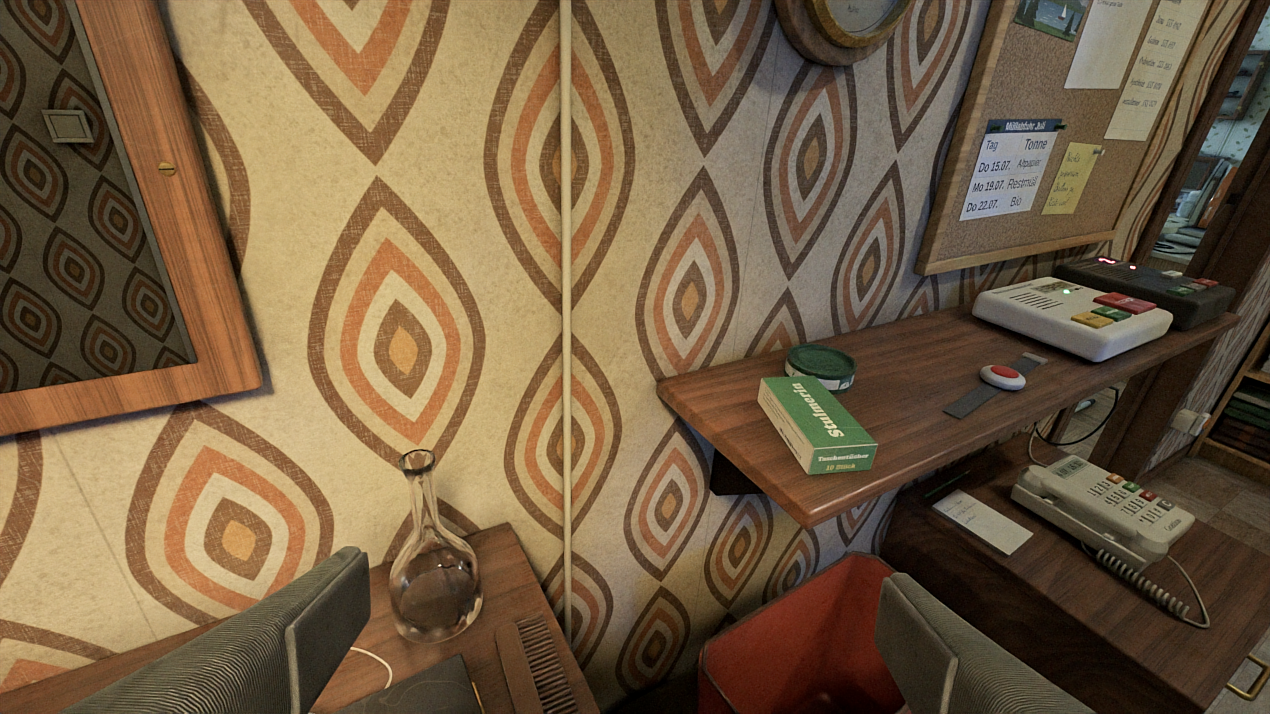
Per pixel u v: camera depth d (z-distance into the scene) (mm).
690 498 673
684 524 689
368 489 448
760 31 458
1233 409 2084
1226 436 2112
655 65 424
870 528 977
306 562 446
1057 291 761
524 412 495
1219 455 2159
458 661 372
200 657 62
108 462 348
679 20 419
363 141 347
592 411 535
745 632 603
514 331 457
